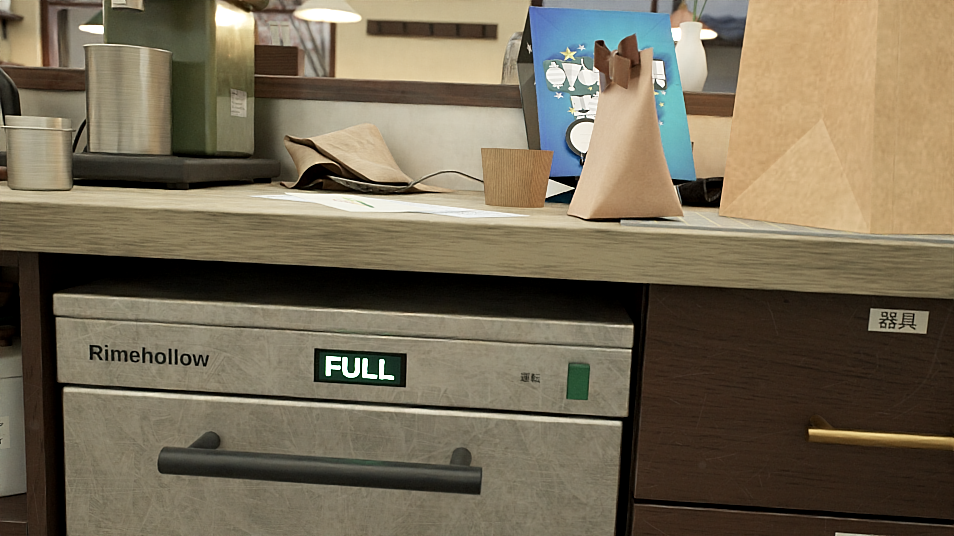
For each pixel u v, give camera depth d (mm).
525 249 623
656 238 616
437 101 1212
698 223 679
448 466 643
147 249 642
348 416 696
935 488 662
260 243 636
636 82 667
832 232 642
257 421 702
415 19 4605
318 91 1222
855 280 610
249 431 704
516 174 833
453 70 4629
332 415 697
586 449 687
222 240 637
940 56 660
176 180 880
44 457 709
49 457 716
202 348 696
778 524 674
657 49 996
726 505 685
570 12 1003
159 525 721
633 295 732
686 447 671
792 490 670
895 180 647
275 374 695
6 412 757
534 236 621
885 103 638
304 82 1221
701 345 659
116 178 885
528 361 680
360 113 1233
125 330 699
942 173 668
